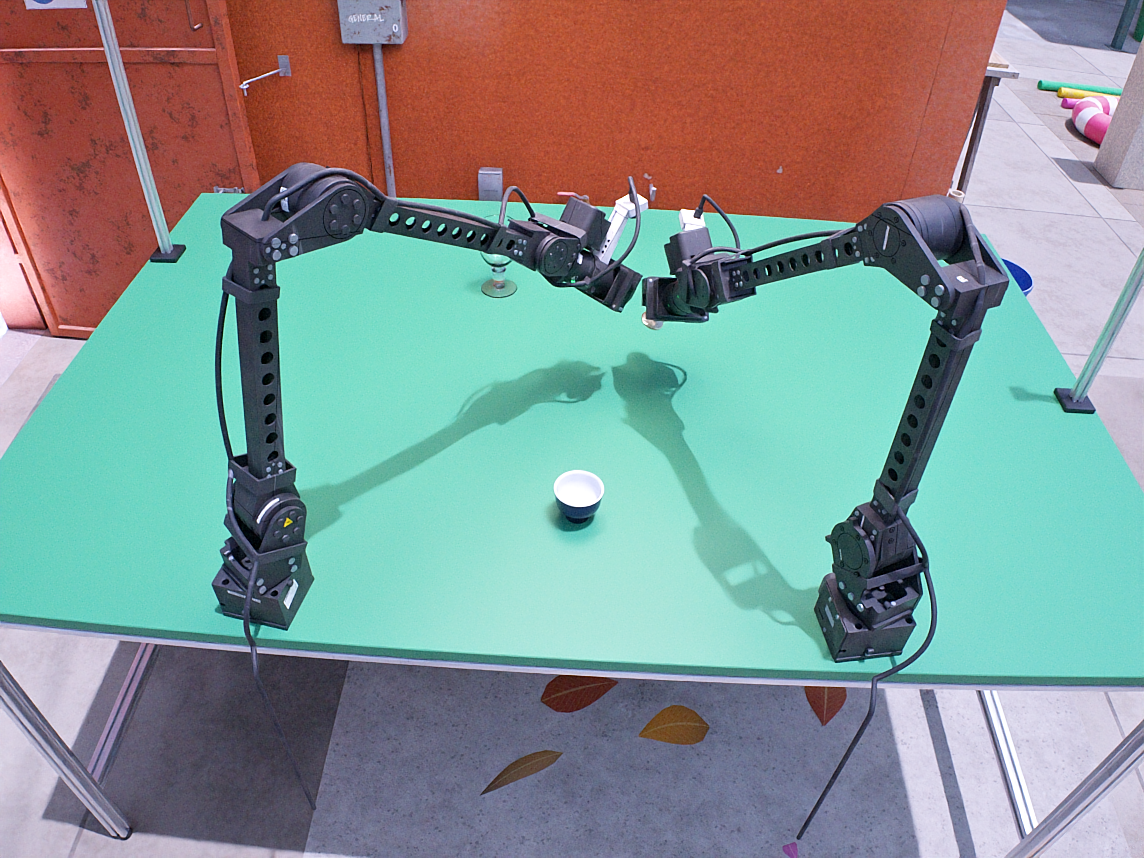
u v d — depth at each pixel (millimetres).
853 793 1822
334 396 1449
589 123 2460
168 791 1772
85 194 2553
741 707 1977
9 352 2894
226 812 1746
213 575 1160
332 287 1697
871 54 2280
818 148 2480
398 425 1400
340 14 2182
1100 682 1086
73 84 2301
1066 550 1241
